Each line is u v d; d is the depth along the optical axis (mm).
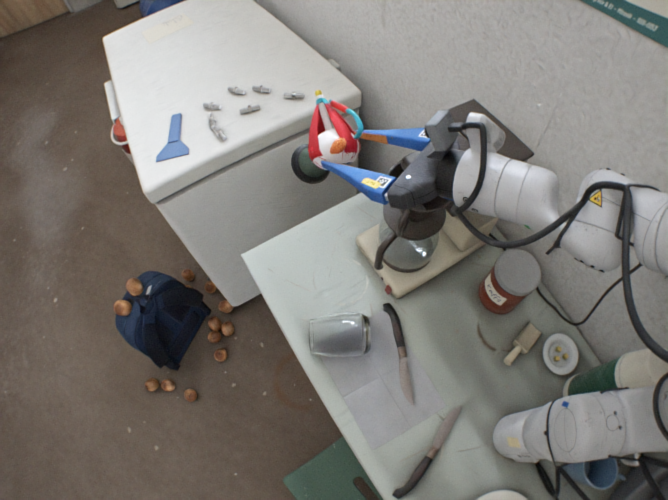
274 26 1160
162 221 1840
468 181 400
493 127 399
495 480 617
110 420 1381
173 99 998
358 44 1024
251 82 1005
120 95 1041
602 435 358
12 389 1437
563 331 746
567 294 752
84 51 2868
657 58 363
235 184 996
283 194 1142
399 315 790
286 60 1049
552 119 577
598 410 374
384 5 813
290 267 856
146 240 1792
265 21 1183
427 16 712
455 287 813
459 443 659
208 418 1389
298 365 1479
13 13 3181
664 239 229
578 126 531
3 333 1577
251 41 1119
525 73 576
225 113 947
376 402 709
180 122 939
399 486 629
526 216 368
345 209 921
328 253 867
